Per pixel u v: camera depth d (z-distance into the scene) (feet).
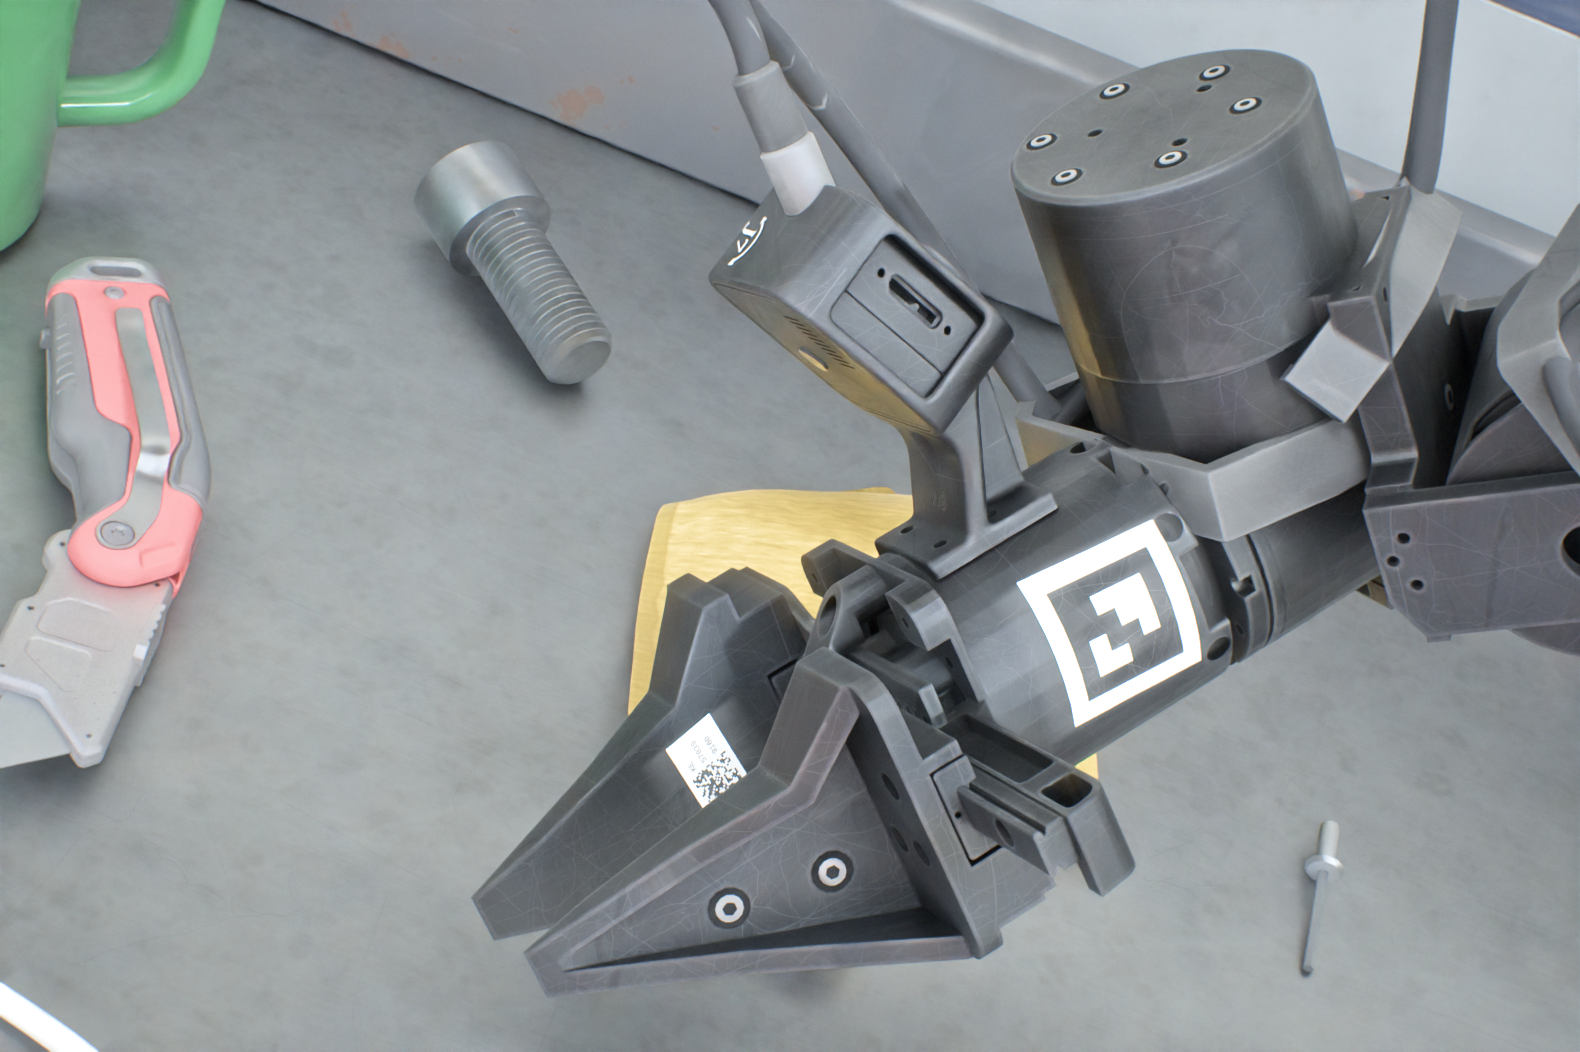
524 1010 1.935
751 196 2.680
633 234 2.603
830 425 2.491
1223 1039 2.111
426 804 2.040
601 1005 1.958
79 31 2.570
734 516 2.284
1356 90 2.577
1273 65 1.855
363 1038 1.878
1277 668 2.440
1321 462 1.858
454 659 2.152
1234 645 1.938
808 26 2.558
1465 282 2.565
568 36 2.620
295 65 2.632
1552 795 2.430
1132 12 2.581
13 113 2.202
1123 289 1.805
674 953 1.785
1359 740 2.405
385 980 1.918
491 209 2.421
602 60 2.627
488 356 2.418
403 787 2.045
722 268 1.842
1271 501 1.858
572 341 2.374
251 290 2.386
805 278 1.750
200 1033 1.842
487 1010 1.925
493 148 2.453
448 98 2.668
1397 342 1.808
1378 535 1.820
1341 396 1.810
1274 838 2.286
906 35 2.542
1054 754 1.862
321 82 2.625
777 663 1.955
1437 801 2.379
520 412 2.379
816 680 1.744
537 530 2.282
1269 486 1.853
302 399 2.309
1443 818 2.366
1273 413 1.844
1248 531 1.861
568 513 2.307
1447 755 2.426
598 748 2.131
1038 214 1.823
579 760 2.116
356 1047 1.871
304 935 1.924
